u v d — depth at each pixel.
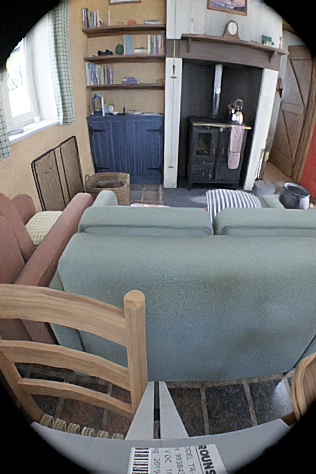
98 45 2.316
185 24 1.887
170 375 0.772
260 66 2.033
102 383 0.929
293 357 0.738
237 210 0.629
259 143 2.474
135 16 2.168
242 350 0.681
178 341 0.654
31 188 1.404
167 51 2.018
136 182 2.883
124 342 0.294
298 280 0.518
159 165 2.753
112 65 2.438
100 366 0.328
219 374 0.767
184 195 2.590
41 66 1.569
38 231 1.004
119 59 2.389
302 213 0.630
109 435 0.757
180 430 0.080
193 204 2.399
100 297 0.548
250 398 0.875
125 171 2.806
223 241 0.581
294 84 2.976
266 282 0.519
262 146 2.491
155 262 0.513
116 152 2.679
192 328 0.611
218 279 0.513
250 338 0.647
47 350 0.335
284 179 3.219
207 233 0.613
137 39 2.298
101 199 1.096
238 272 0.511
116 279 0.516
